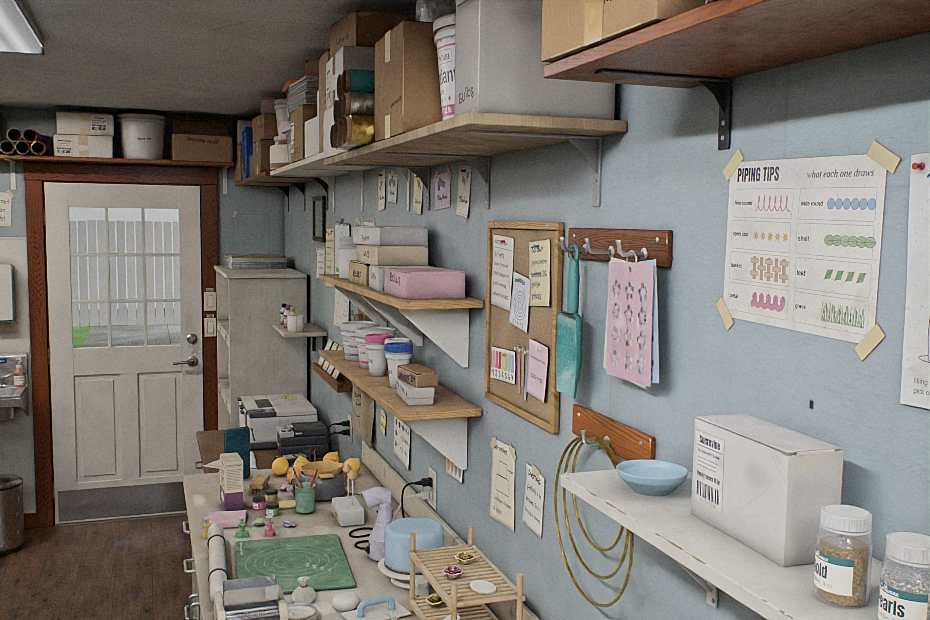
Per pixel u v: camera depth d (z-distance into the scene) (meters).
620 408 1.655
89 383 5.399
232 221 5.569
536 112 1.562
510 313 2.105
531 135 1.656
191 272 5.522
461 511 2.521
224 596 1.917
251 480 3.340
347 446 3.975
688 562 1.083
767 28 0.979
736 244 1.316
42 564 4.808
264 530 2.807
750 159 1.284
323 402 4.507
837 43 1.054
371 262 2.653
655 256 1.507
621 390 1.650
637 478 1.289
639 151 1.572
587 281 1.769
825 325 1.147
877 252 1.062
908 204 1.019
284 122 3.860
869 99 1.071
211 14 2.701
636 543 1.610
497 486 2.243
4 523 4.924
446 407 2.347
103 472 5.475
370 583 2.410
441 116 1.911
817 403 1.165
